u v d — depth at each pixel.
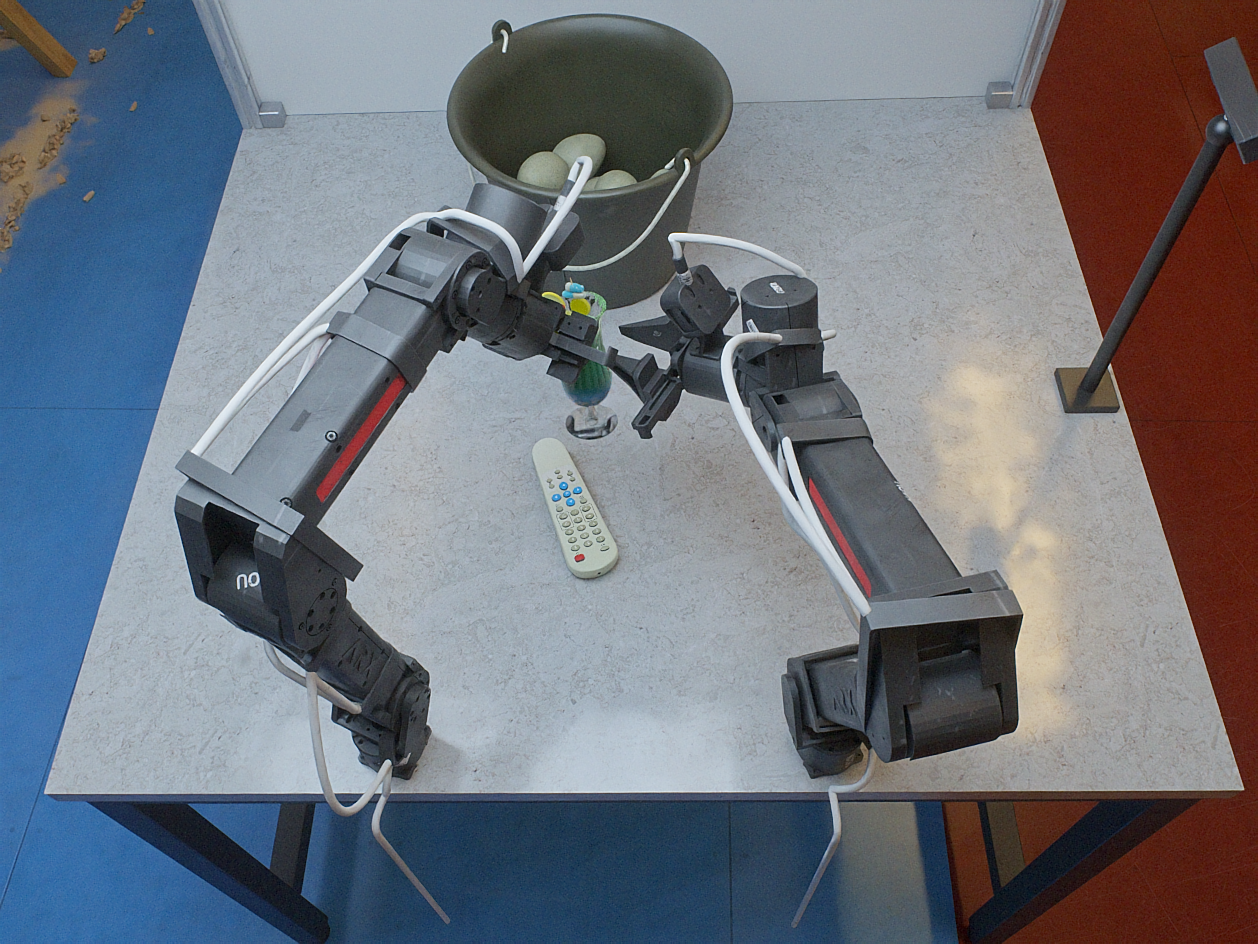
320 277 1.407
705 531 1.174
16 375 2.454
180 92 3.000
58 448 2.335
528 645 1.108
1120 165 2.690
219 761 1.053
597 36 1.310
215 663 1.111
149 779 1.046
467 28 1.470
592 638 1.109
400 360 0.737
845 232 1.415
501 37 1.284
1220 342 2.369
